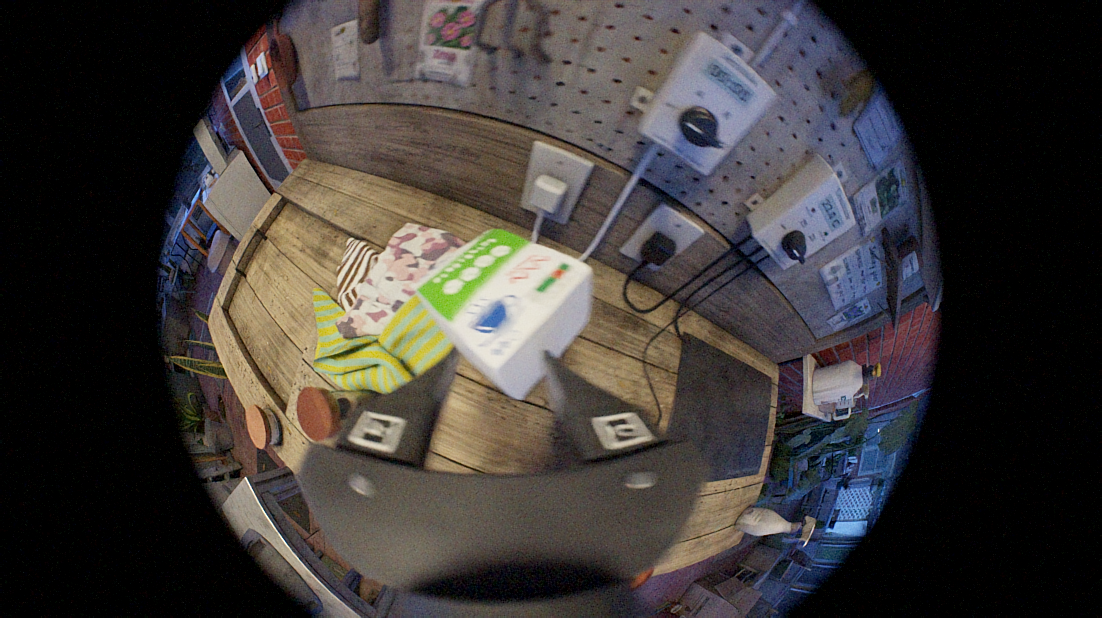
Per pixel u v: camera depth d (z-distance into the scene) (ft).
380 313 0.746
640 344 1.095
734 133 0.352
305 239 0.887
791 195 0.402
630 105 0.511
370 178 1.057
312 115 0.577
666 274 1.105
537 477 0.173
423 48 0.396
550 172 0.789
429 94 0.600
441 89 0.579
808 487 1.638
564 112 0.605
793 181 0.387
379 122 0.701
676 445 0.208
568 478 0.174
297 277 0.804
